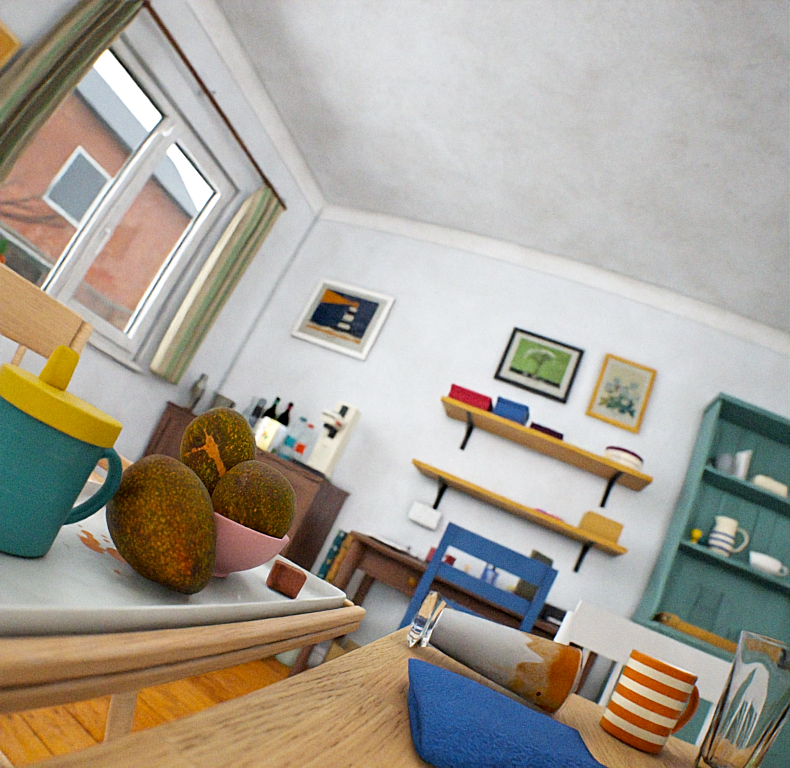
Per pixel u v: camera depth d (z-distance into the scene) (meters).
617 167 1.765
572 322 2.479
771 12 0.883
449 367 2.626
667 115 1.410
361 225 3.116
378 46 1.757
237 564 0.387
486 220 2.575
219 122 2.247
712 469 1.846
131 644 0.192
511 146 1.972
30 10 1.271
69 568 0.255
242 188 2.579
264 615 0.338
